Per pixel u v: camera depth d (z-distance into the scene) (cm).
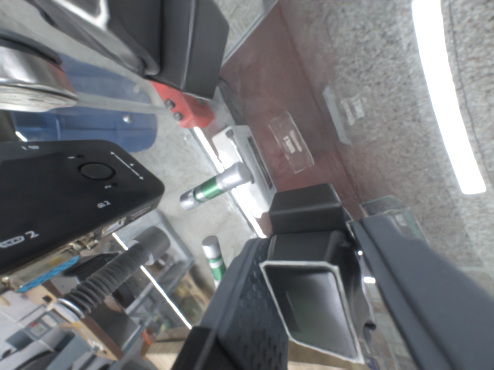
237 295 5.2
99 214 7.6
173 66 5.6
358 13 66.9
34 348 120.4
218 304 5.2
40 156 7.9
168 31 5.2
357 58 71.2
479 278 90.0
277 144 53.9
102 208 7.8
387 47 67.5
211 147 63.8
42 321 110.3
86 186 8.0
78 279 15.4
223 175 8.1
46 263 6.3
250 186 26.7
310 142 50.1
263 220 69.1
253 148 29.4
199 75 6.1
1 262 5.4
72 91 10.4
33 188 6.9
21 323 108.8
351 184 91.6
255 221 70.9
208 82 6.8
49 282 94.0
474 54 62.8
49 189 7.2
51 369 105.4
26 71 8.6
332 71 75.4
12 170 7.0
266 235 71.9
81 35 5.8
